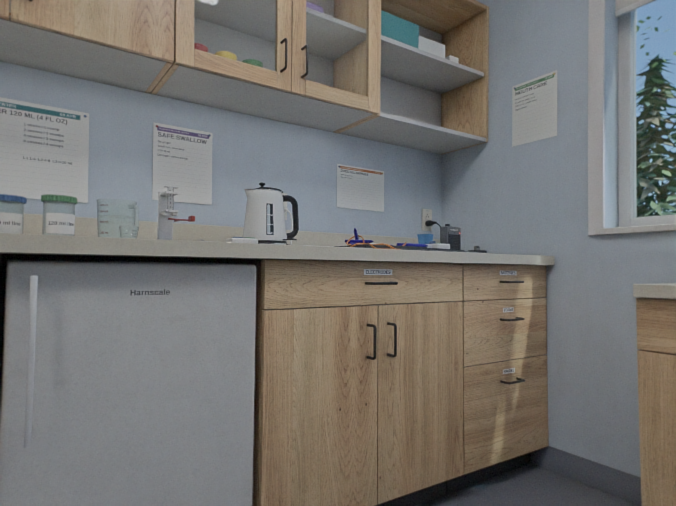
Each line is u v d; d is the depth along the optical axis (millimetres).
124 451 1087
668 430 1302
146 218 1688
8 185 1464
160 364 1134
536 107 2093
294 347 1330
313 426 1359
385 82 2319
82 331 1044
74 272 1038
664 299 1315
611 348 1811
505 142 2222
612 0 1899
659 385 1321
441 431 1650
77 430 1036
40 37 1309
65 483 1022
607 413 1819
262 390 1277
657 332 1327
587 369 1883
